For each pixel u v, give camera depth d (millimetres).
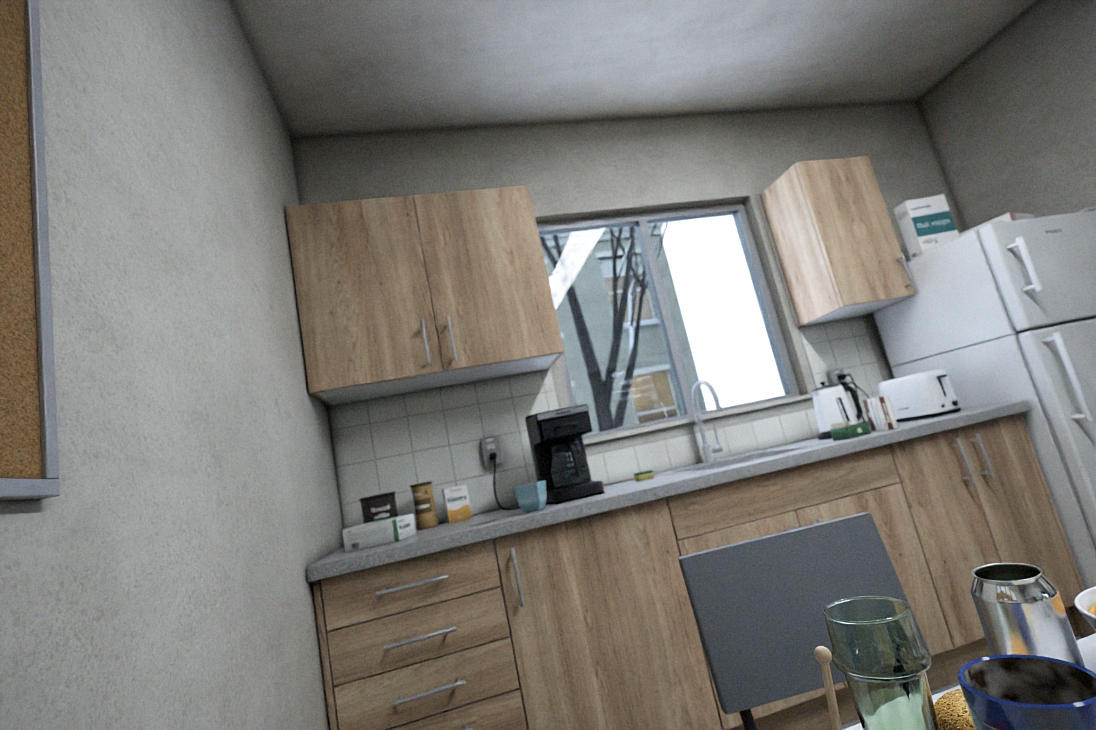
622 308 7578
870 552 950
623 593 1642
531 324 2047
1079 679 365
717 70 2516
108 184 787
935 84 3024
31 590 520
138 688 658
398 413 2191
